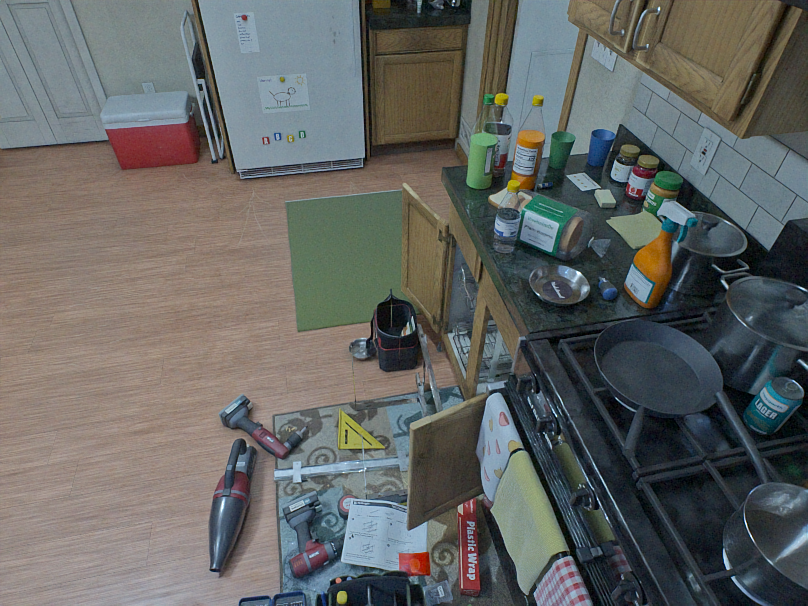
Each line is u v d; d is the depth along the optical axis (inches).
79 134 150.31
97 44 135.31
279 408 86.45
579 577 39.62
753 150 52.79
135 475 77.68
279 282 109.10
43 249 116.52
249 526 72.34
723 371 43.72
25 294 105.89
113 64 139.08
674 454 41.05
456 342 89.61
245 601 65.35
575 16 57.82
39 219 124.83
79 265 112.61
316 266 112.65
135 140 137.12
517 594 61.05
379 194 133.54
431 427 52.90
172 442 81.72
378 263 113.54
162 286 107.94
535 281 54.38
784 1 30.70
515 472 46.65
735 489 39.01
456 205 67.85
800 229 45.18
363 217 126.09
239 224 123.95
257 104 123.40
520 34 113.65
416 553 69.53
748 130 39.20
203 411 85.91
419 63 130.72
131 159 140.28
